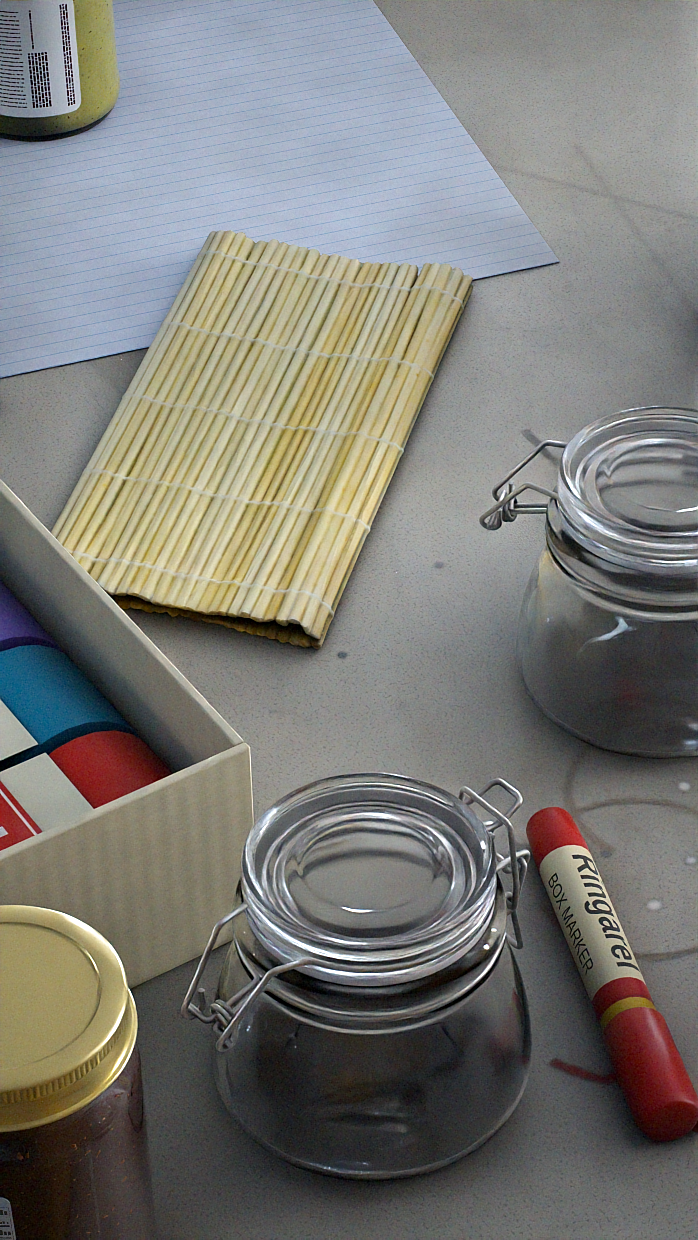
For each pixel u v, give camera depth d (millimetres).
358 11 1482
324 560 1143
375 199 1353
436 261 1314
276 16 1479
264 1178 932
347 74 1436
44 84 1370
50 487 1198
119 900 961
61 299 1296
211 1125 949
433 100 1417
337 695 1101
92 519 1166
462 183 1362
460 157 1378
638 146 1385
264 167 1374
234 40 1462
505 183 1363
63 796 973
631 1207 922
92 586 1017
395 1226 918
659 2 1486
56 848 931
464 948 890
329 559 1144
